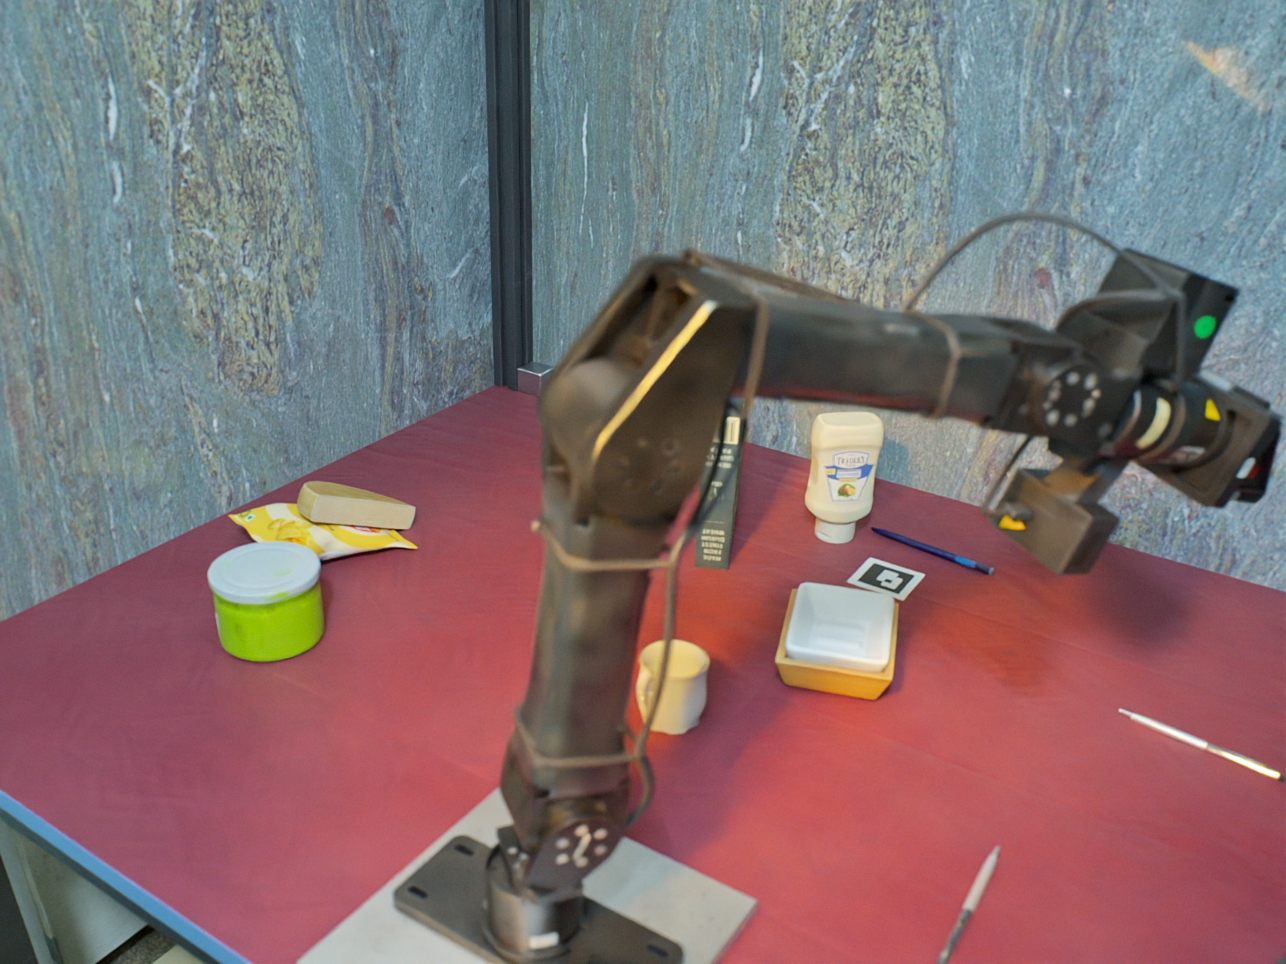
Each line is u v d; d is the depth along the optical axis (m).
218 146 1.137
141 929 1.700
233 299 1.209
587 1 1.353
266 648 1.031
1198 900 0.803
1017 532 0.754
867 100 1.216
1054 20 1.084
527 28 1.406
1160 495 1.208
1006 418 0.648
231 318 1.214
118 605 1.117
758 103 1.286
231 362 1.231
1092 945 0.768
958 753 0.944
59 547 1.120
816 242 1.314
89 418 1.106
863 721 0.980
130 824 0.855
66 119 0.998
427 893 0.776
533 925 0.714
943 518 1.303
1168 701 1.008
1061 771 0.925
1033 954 0.761
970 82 1.150
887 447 1.368
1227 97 1.029
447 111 1.391
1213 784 0.912
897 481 1.378
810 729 0.970
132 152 1.061
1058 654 1.070
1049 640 1.091
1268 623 1.121
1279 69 0.997
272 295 1.251
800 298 0.612
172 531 1.231
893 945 0.768
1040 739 0.961
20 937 1.151
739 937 0.773
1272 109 1.013
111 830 0.849
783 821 0.872
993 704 1.002
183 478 1.223
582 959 0.729
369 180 1.319
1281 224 1.045
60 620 1.092
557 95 1.428
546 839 0.671
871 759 0.936
